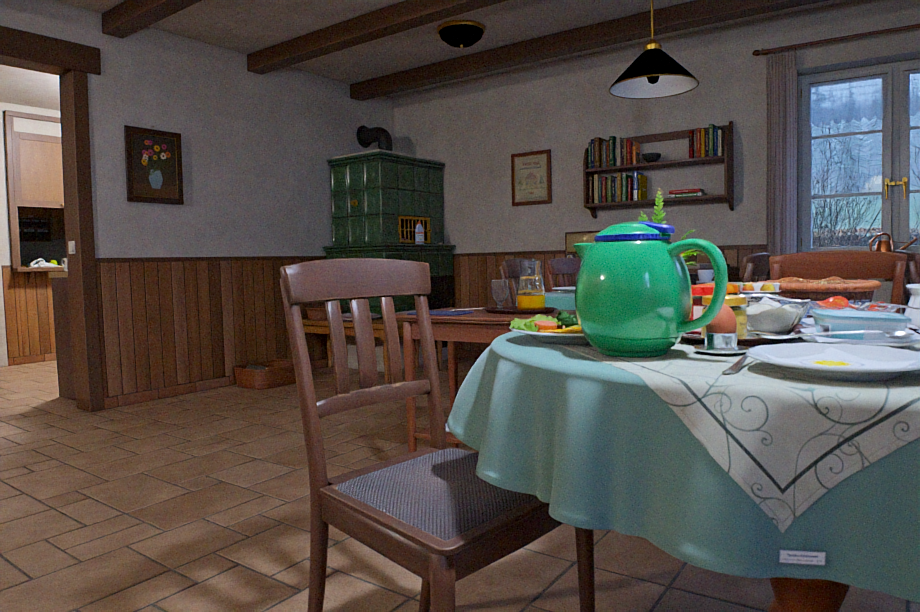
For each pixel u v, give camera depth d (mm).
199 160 4547
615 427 791
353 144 5819
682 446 721
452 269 5922
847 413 633
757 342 991
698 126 4599
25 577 1791
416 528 1041
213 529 2141
